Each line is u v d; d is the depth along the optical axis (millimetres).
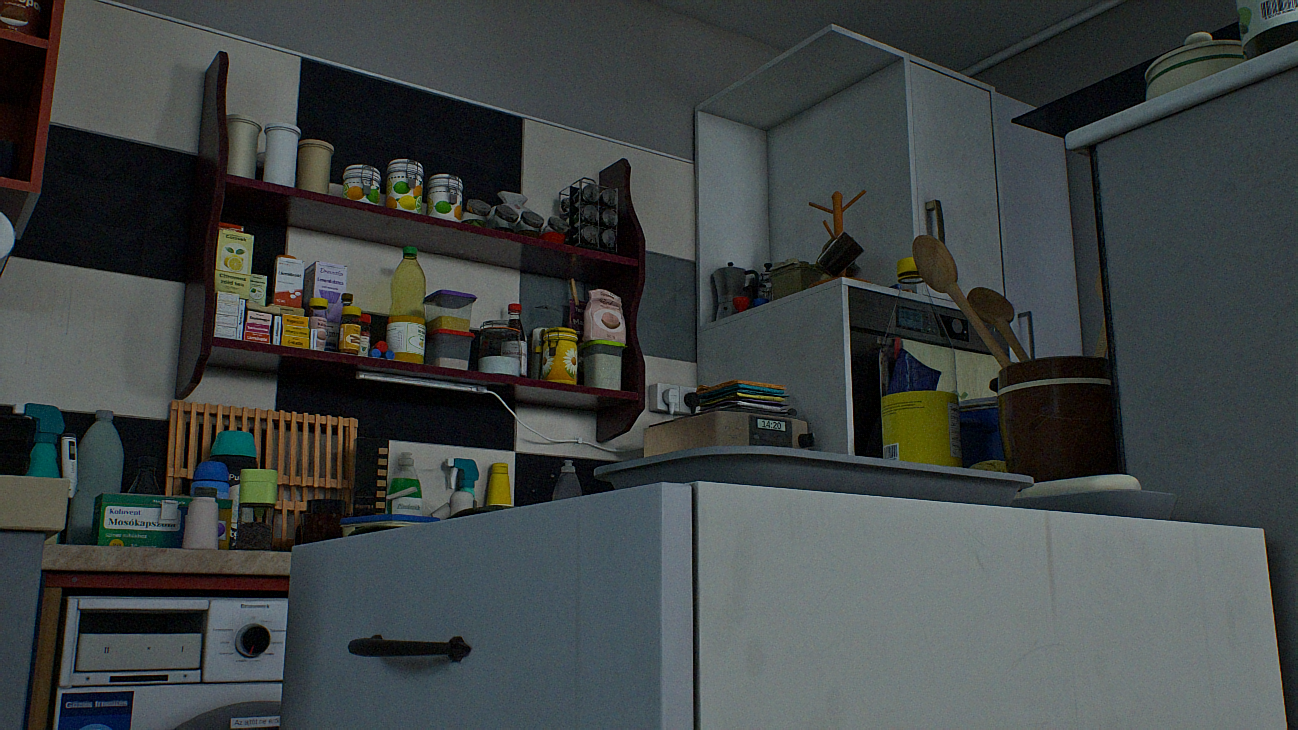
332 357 2418
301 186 2570
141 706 1755
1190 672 730
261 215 2553
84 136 2414
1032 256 3251
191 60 2570
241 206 2498
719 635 527
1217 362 886
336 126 2747
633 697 523
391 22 2887
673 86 3385
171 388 2414
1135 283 954
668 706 506
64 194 2367
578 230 2958
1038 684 645
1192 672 731
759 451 576
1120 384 954
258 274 2565
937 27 3537
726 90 3273
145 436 2368
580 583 574
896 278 2984
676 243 3268
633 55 3320
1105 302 978
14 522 732
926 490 655
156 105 2507
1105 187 990
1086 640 677
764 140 3512
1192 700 726
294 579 949
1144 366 938
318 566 904
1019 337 3148
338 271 2588
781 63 3097
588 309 2866
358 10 2841
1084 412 1039
